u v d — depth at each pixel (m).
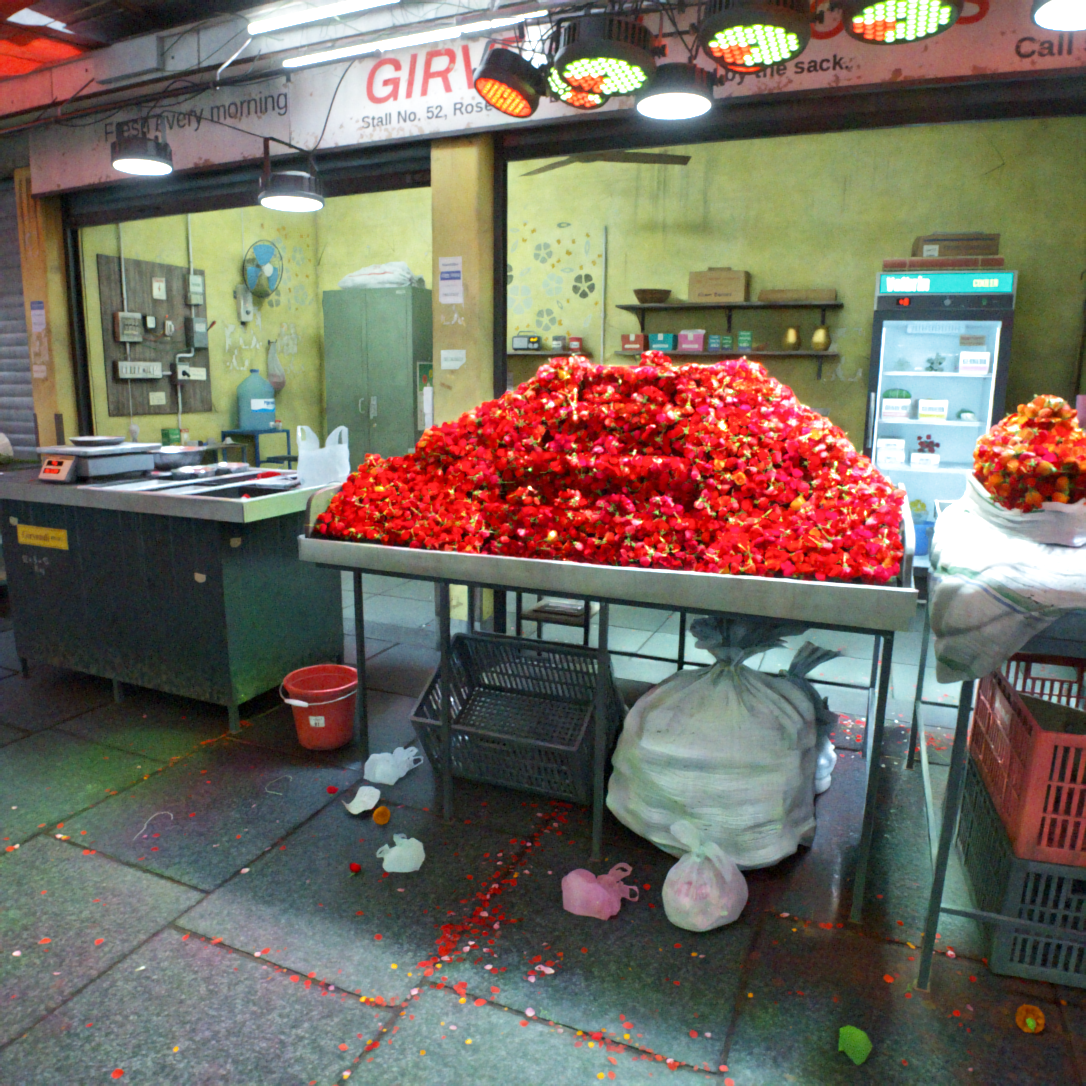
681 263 5.270
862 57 2.566
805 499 1.944
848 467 2.041
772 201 4.978
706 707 2.011
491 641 2.557
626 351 5.260
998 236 4.139
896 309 4.235
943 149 4.554
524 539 2.117
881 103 2.737
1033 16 1.764
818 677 3.413
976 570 1.427
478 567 2.021
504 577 1.998
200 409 5.402
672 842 2.069
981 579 1.404
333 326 5.865
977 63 2.441
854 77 2.587
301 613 3.085
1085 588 1.348
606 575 1.884
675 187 5.193
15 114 3.696
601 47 2.028
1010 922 1.524
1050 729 1.851
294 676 2.767
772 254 5.038
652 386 2.265
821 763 2.380
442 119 3.183
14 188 4.499
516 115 2.684
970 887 1.911
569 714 2.618
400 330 5.651
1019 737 1.659
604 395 2.240
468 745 2.363
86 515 2.904
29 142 4.118
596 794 2.048
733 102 2.746
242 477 3.286
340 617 3.323
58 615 3.078
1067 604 1.351
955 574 1.453
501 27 2.542
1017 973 1.634
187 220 5.148
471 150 3.193
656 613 4.346
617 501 2.055
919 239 4.271
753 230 5.055
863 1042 1.464
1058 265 4.436
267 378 5.994
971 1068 1.412
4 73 3.546
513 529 2.150
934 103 2.674
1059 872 1.567
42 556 3.050
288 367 6.198
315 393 6.528
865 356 4.935
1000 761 1.777
